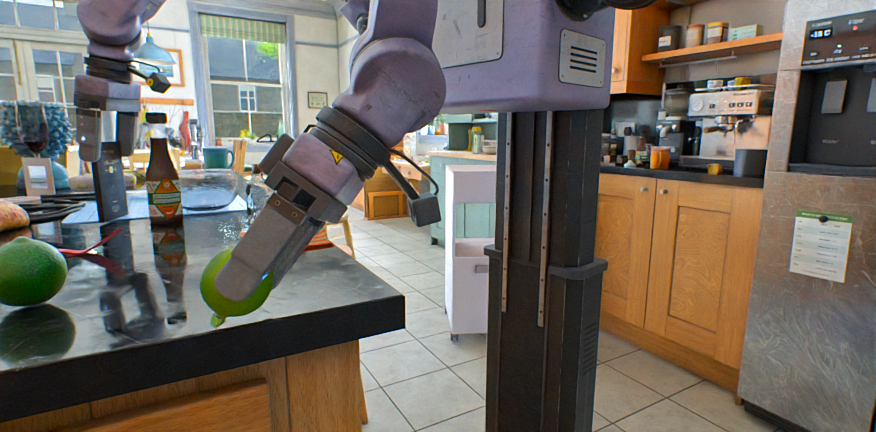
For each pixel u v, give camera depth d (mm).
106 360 320
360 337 418
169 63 4908
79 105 702
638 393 1886
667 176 1990
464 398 1843
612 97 2947
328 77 7873
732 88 2037
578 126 741
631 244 2201
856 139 1431
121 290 441
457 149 4348
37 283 383
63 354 314
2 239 645
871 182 1325
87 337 340
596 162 776
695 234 1924
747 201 1726
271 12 7262
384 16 355
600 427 1665
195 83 6862
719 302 1859
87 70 718
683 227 1968
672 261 2022
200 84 6900
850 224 1375
